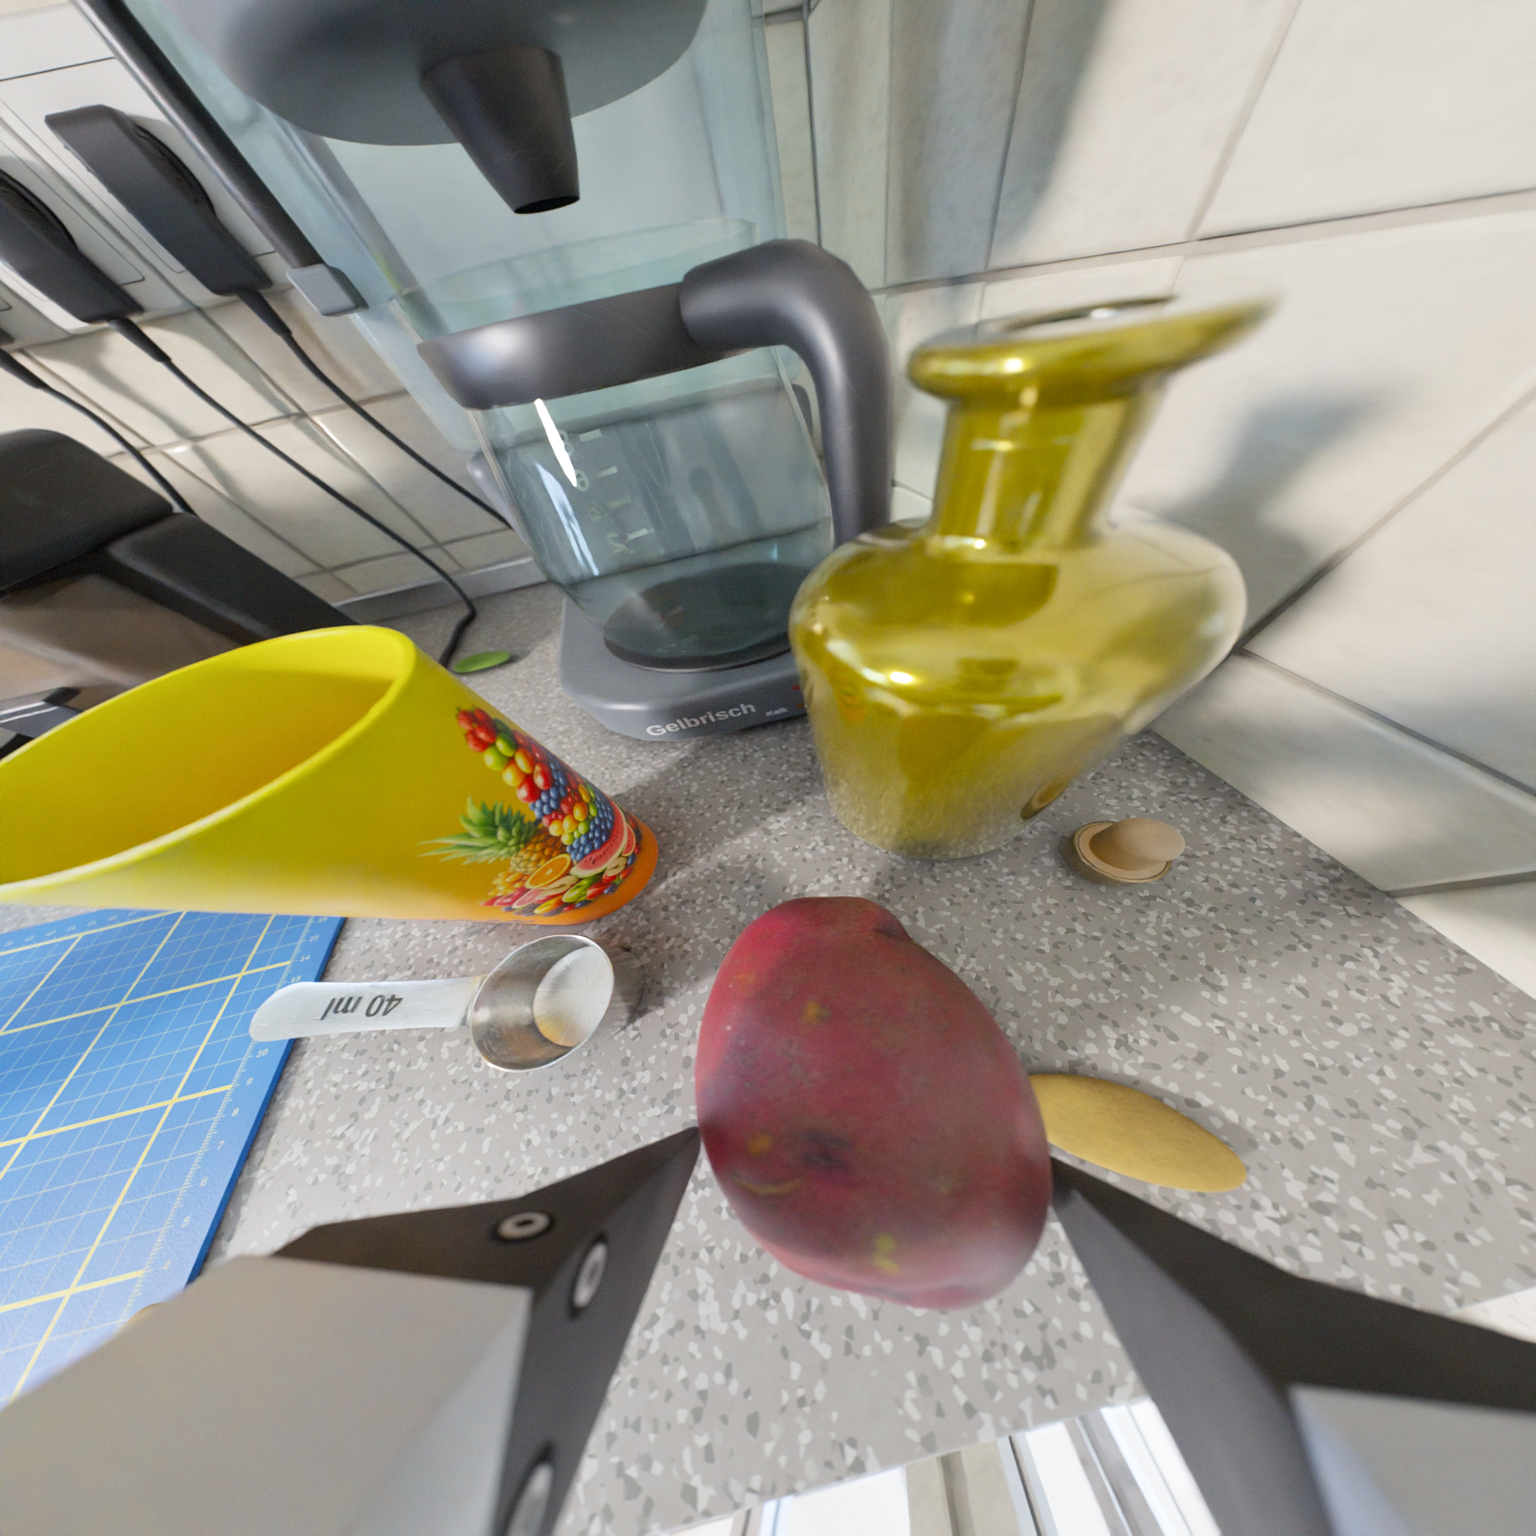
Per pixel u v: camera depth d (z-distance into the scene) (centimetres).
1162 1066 11.1
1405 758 11.3
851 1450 8.1
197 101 11.7
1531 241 7.2
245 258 21.0
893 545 7.6
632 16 8.0
